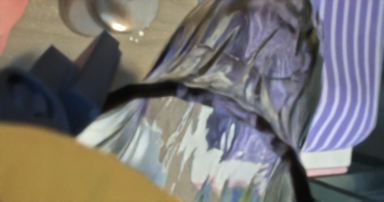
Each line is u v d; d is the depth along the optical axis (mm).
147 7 416
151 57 571
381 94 1455
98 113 78
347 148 934
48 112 71
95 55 91
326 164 907
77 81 76
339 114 765
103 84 84
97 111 78
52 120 67
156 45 573
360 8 794
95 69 86
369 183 1244
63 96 74
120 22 405
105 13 398
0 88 62
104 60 93
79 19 448
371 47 814
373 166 1449
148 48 567
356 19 792
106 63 92
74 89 73
